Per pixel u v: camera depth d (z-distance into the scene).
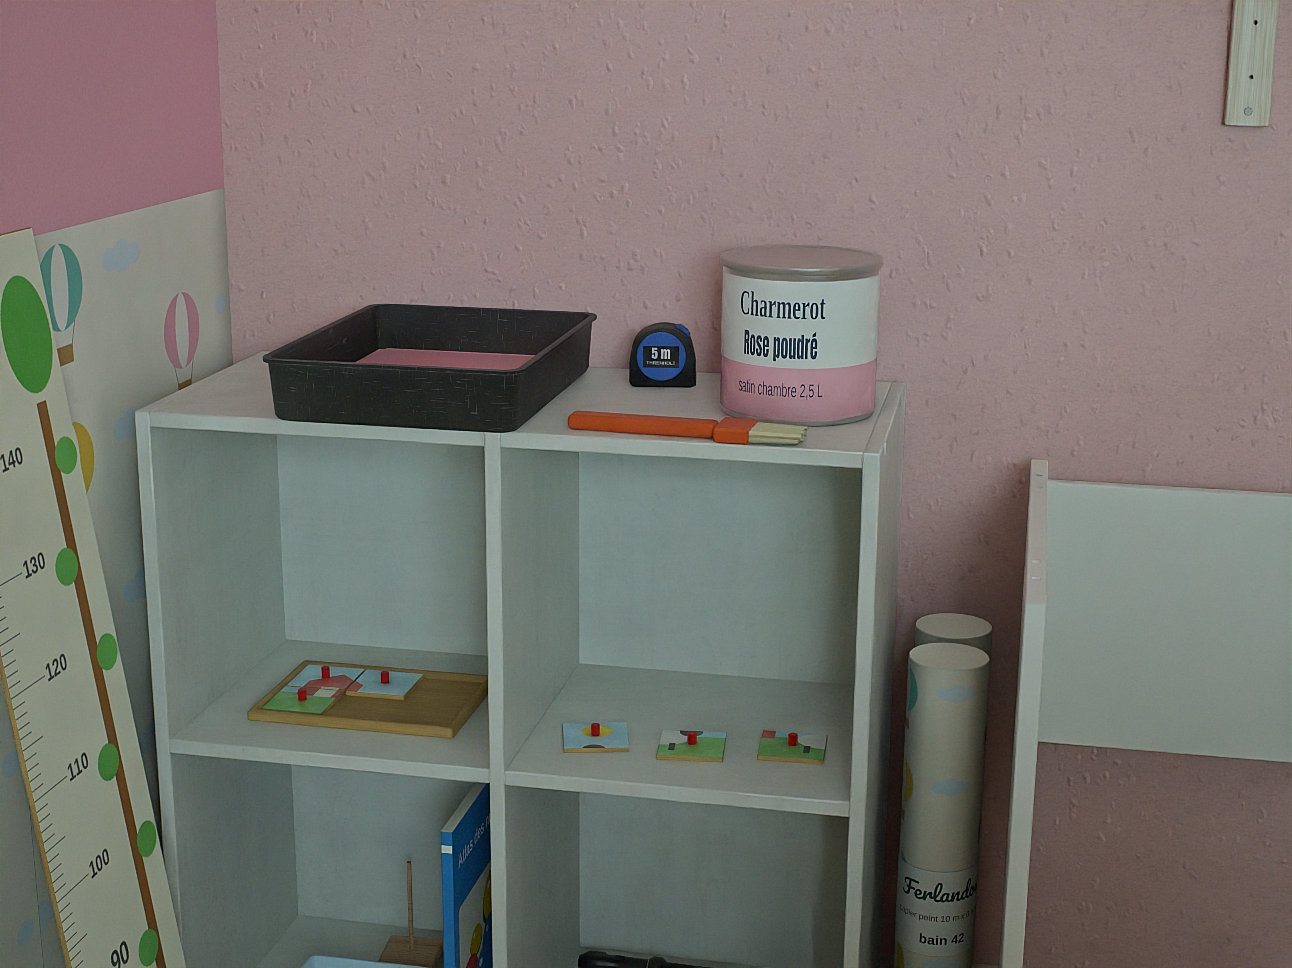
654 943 2.324
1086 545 2.038
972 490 2.121
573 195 2.129
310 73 2.156
